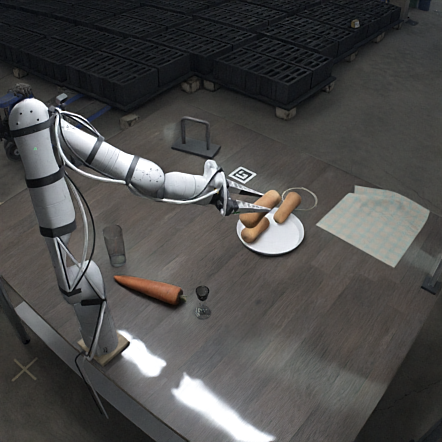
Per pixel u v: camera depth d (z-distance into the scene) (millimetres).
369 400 1203
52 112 983
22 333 2118
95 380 1809
